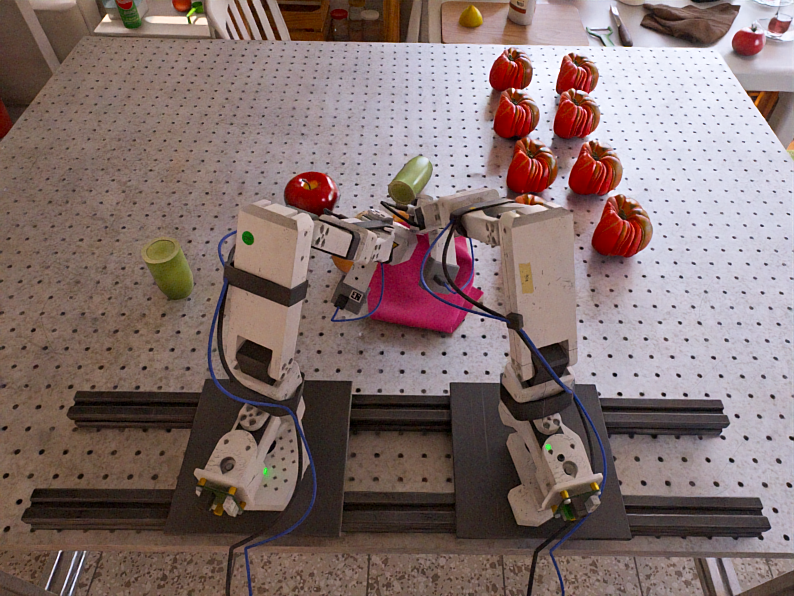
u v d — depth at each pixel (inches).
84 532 21.14
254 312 17.44
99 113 38.23
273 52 43.89
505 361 26.12
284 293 16.66
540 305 17.38
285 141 36.60
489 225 17.67
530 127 36.42
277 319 17.19
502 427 22.46
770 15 55.83
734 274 29.84
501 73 39.18
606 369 25.94
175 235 30.97
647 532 20.92
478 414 22.80
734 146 37.08
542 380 18.65
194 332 26.86
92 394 23.34
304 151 35.96
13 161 34.79
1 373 25.26
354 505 20.83
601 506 20.54
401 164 35.29
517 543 21.01
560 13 53.89
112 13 86.82
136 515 20.28
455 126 38.00
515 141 37.04
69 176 33.98
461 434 22.23
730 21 53.82
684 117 39.14
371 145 36.49
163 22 87.18
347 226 21.12
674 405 23.48
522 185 32.47
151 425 23.39
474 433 22.27
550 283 17.22
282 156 35.60
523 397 18.77
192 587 47.66
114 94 39.73
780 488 22.53
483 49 44.77
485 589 47.93
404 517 20.39
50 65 85.45
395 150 36.20
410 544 20.92
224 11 54.34
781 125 55.17
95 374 25.30
